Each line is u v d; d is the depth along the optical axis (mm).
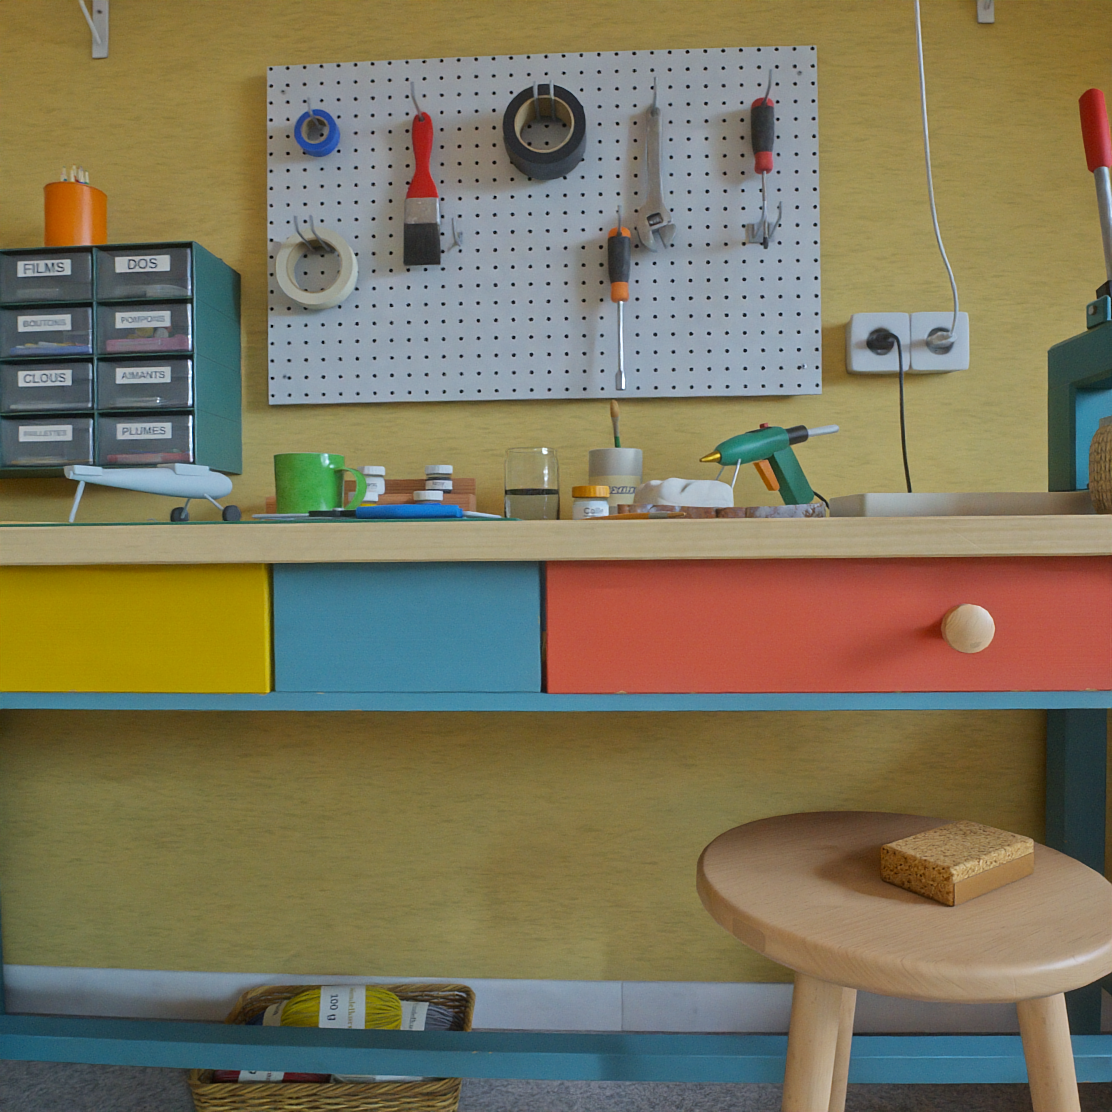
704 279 1223
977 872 622
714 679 626
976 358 1229
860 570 619
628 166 1226
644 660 628
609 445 1258
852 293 1236
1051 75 1216
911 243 1231
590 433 1259
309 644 642
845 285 1237
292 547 613
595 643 629
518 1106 1089
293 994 1232
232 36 1274
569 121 1199
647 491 889
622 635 628
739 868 691
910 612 618
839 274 1237
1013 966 524
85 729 1305
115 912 1308
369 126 1243
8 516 1305
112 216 1288
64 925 1312
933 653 618
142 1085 1129
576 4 1248
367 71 1241
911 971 529
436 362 1244
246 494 1285
